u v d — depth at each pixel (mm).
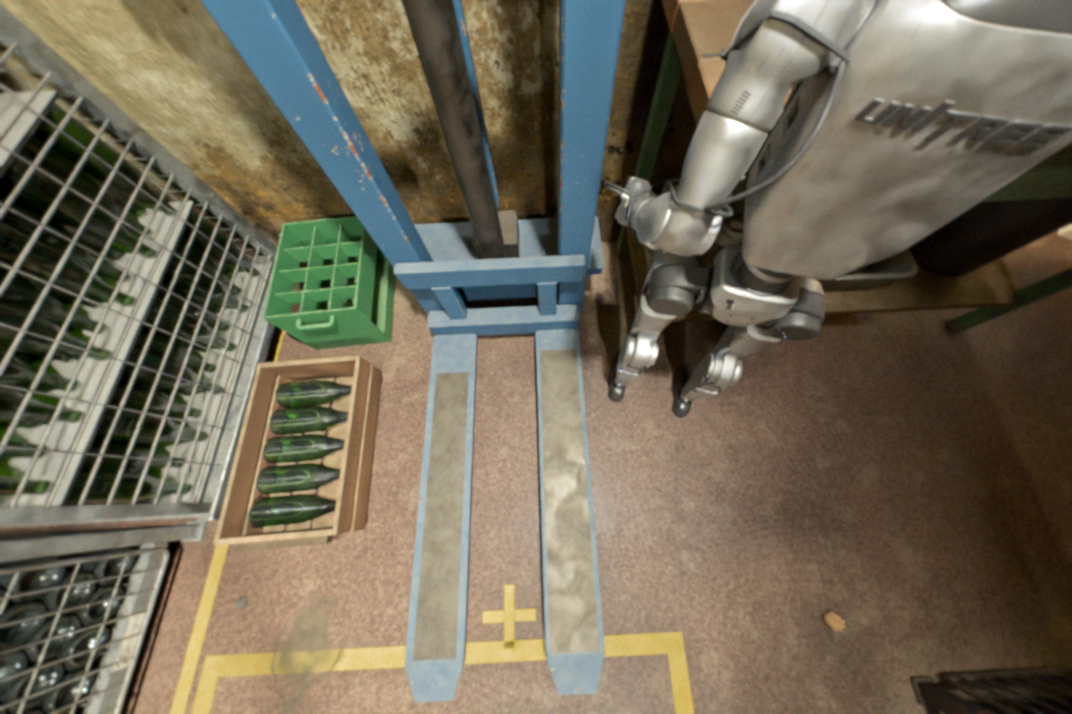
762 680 983
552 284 1058
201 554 1118
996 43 242
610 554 1104
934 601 1047
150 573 995
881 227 385
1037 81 251
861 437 1227
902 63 262
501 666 1003
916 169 319
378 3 779
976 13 236
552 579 1001
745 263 555
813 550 1100
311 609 1058
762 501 1155
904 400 1274
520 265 985
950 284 1198
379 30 824
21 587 784
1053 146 284
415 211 1348
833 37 274
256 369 1211
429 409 1189
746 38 301
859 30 278
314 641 1028
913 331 1375
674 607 1050
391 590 1075
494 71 915
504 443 1234
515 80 937
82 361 773
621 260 1517
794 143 345
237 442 1126
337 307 1208
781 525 1128
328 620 1048
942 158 306
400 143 1088
